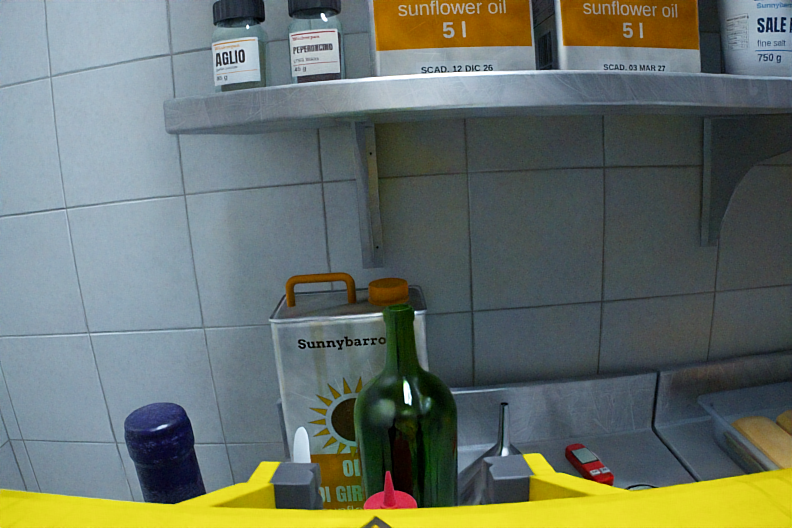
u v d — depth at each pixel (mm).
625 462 729
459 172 746
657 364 817
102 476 866
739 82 423
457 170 744
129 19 687
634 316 797
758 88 424
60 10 679
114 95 713
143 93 713
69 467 863
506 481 114
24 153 730
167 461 228
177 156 736
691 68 503
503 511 78
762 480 77
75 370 816
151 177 742
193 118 431
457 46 502
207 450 850
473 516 77
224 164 740
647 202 754
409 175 747
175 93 715
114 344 804
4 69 698
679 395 796
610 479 673
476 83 426
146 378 819
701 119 724
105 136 727
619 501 77
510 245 770
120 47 696
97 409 833
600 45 501
